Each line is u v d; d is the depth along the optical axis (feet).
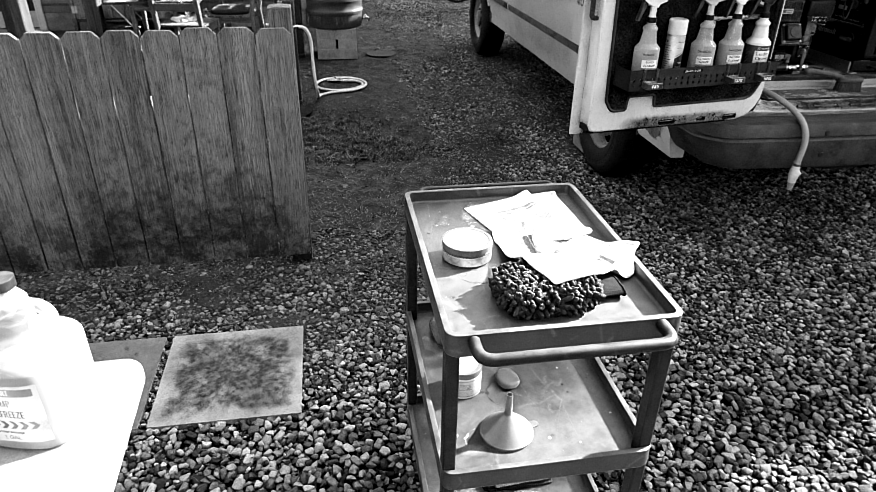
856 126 9.288
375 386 7.665
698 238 10.956
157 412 7.120
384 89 18.657
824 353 8.222
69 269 9.353
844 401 7.444
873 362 8.160
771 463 6.628
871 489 6.319
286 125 8.862
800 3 9.773
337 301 9.156
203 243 9.501
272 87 8.587
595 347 3.699
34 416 3.340
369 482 6.353
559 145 14.803
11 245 9.042
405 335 8.476
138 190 8.962
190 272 9.756
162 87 8.361
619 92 7.983
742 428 7.064
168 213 9.193
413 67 21.103
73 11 23.875
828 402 7.412
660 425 7.086
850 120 9.303
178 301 9.047
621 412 4.941
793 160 9.436
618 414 4.959
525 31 17.355
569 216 5.354
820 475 6.492
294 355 8.024
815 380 7.825
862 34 10.431
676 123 8.477
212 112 8.618
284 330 8.474
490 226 5.177
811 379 7.774
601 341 3.958
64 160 8.604
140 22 25.806
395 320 8.729
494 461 4.538
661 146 10.745
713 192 12.591
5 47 7.836
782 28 10.032
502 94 18.463
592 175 13.324
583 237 5.032
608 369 7.902
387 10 30.958
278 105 8.714
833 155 9.467
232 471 6.428
